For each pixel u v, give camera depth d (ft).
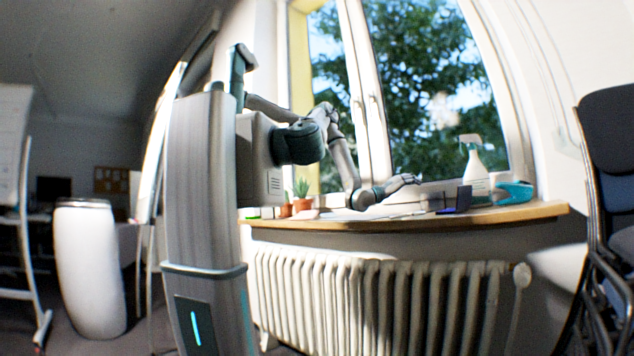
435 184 3.152
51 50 7.251
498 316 1.756
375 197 2.609
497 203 1.969
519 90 2.230
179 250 1.513
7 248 5.859
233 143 1.733
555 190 1.534
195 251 1.479
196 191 1.530
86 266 3.153
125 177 19.354
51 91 10.820
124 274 7.991
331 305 2.841
